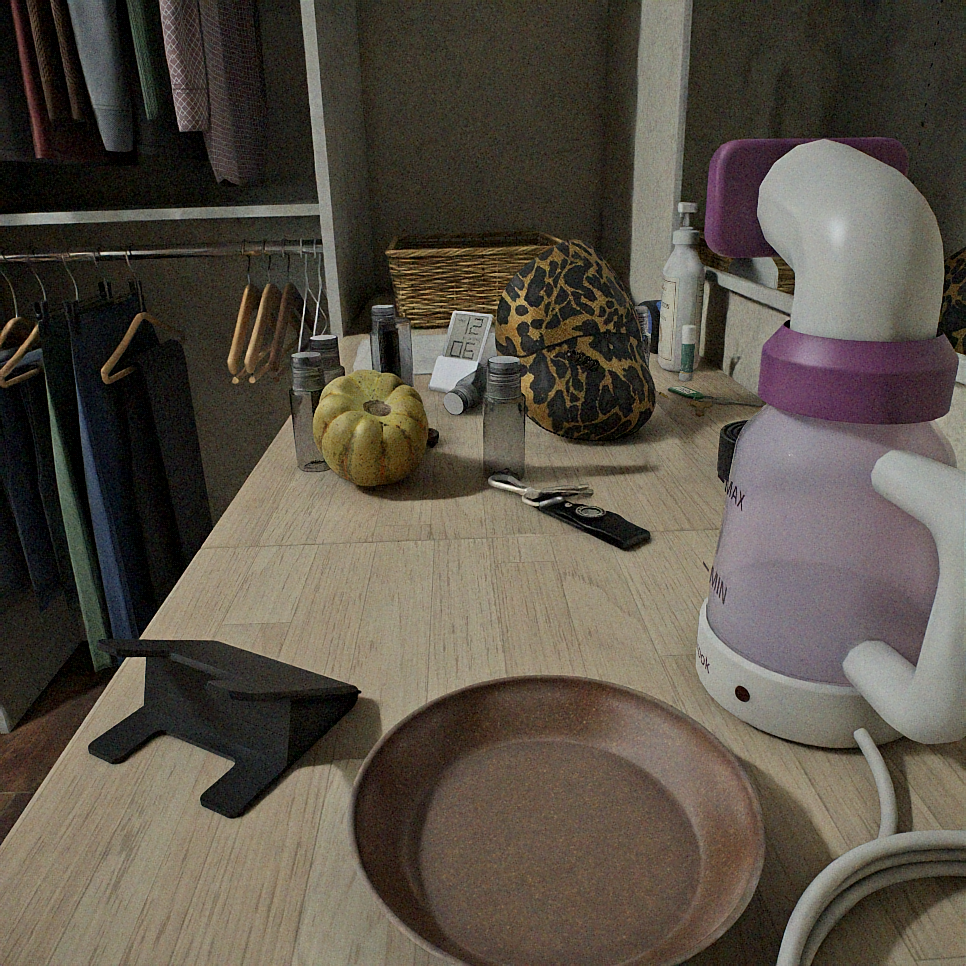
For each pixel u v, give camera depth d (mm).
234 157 1329
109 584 1476
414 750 319
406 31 1595
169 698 360
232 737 344
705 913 250
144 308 1661
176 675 357
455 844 286
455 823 296
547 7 1589
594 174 1714
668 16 1161
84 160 1338
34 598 1855
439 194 1717
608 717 338
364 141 1650
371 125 1659
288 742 329
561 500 589
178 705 358
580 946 246
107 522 1425
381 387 613
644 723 330
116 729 353
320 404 602
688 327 909
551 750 333
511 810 301
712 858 274
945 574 245
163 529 1616
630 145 1445
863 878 259
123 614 1498
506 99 1651
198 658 348
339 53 1311
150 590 1598
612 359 712
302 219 1725
